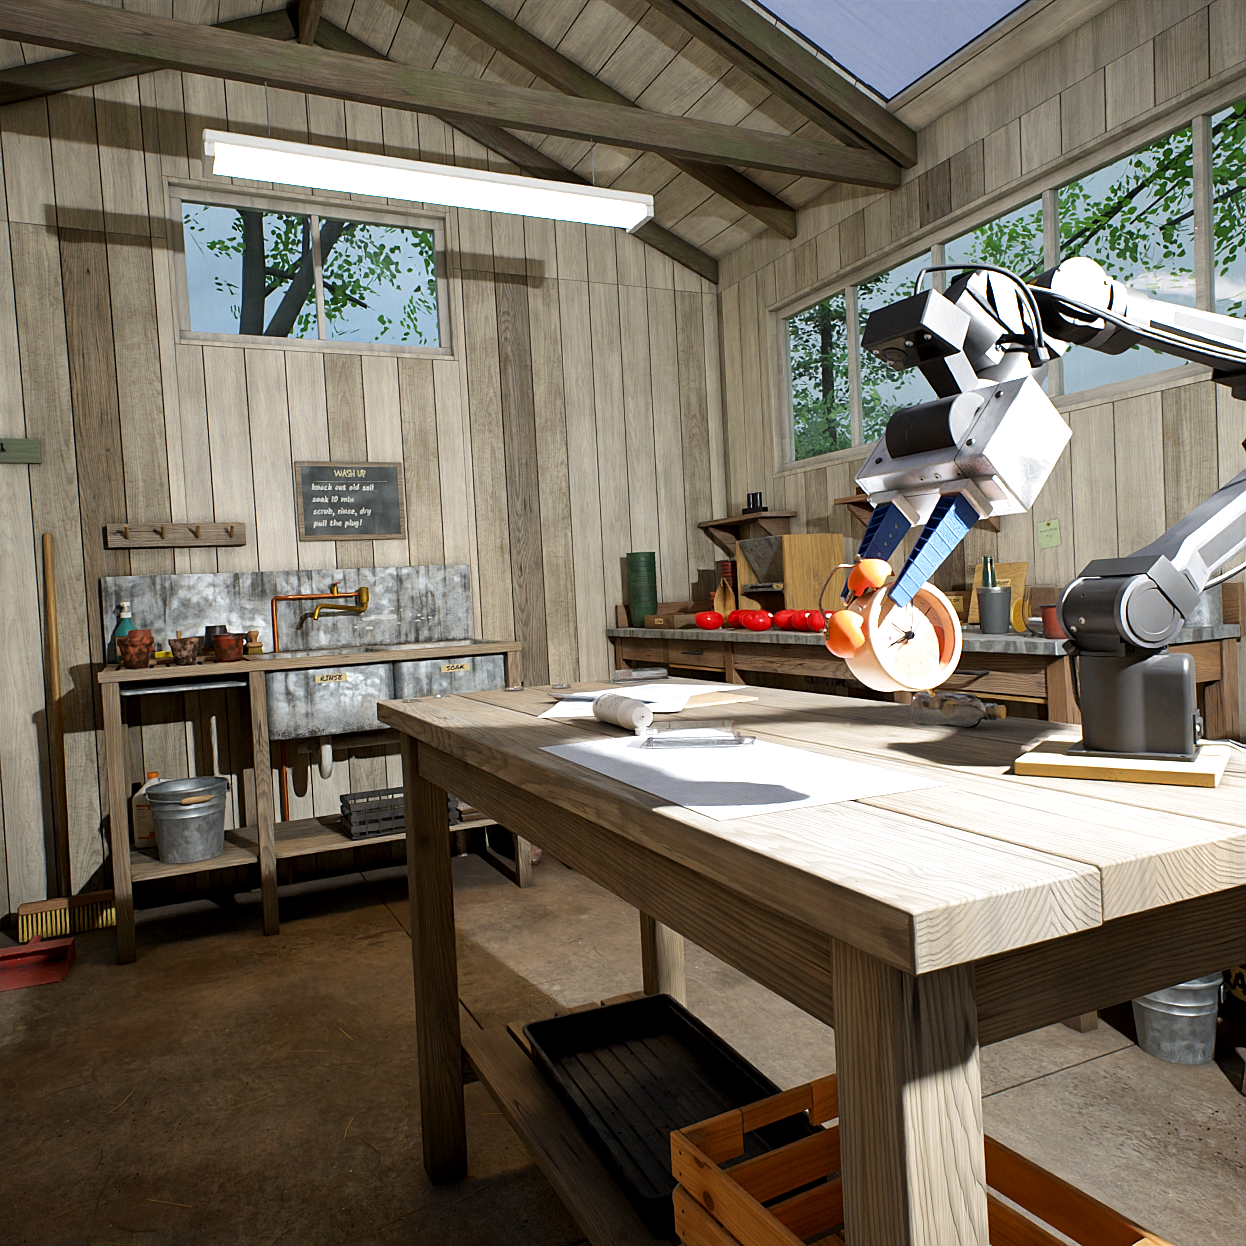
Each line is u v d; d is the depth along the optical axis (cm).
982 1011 61.9
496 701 165.9
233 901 344.6
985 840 64.0
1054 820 68.2
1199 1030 198.9
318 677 316.5
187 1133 193.3
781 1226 91.2
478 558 397.9
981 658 234.2
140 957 293.8
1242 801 71.2
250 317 775.1
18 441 327.9
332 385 372.9
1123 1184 162.5
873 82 318.0
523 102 276.5
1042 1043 211.1
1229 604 237.8
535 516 408.3
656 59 333.3
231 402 357.7
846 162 324.9
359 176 254.6
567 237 413.9
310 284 787.1
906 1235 57.7
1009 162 294.0
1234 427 238.3
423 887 169.9
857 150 326.8
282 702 311.9
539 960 272.7
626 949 277.5
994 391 75.8
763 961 72.5
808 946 67.2
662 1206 120.5
